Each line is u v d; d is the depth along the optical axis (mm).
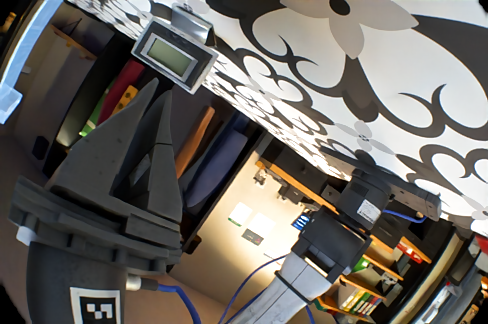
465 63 51
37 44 1430
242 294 2086
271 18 119
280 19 114
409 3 51
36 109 1722
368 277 2223
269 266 2082
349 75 123
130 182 100
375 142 183
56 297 51
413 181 191
